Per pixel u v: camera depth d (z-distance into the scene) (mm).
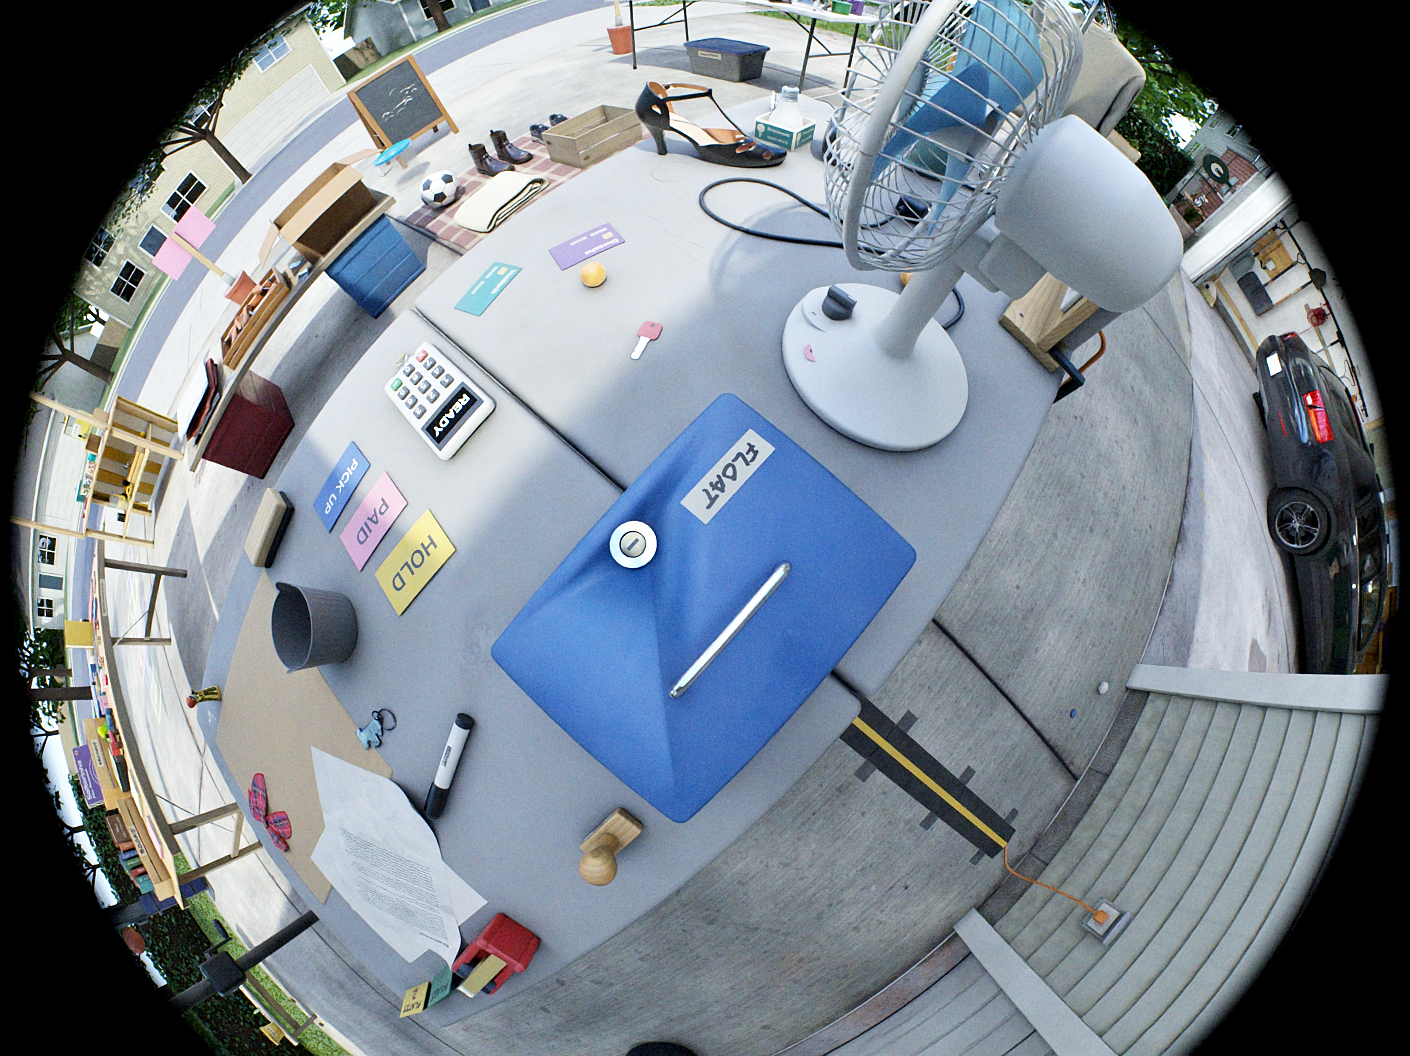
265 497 328
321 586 349
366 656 340
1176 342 1237
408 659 340
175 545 1130
